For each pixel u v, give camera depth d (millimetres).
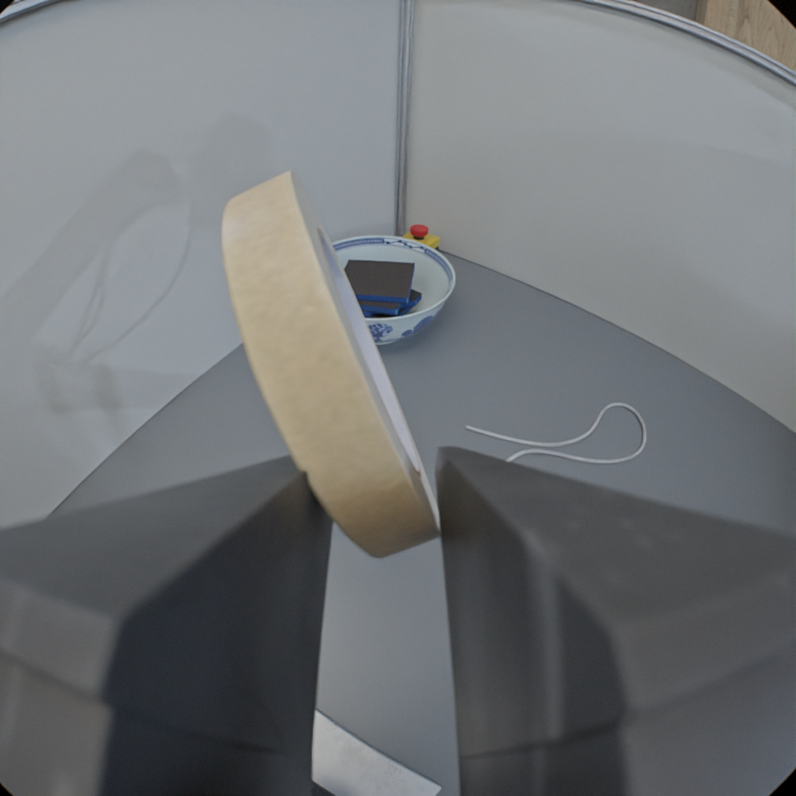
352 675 363
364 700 345
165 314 519
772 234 429
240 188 519
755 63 268
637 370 669
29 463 396
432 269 711
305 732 52
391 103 673
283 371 66
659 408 610
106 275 408
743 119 349
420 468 133
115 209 374
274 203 74
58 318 372
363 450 70
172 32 287
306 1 388
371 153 713
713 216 491
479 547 51
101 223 367
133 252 427
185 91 357
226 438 557
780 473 512
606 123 511
